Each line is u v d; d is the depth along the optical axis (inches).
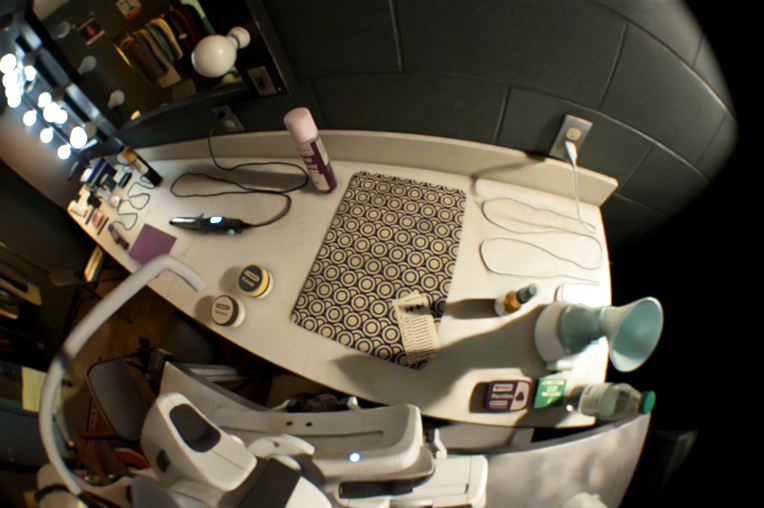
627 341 5.16
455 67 12.86
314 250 21.66
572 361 9.57
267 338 18.87
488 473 8.43
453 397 13.01
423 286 17.43
